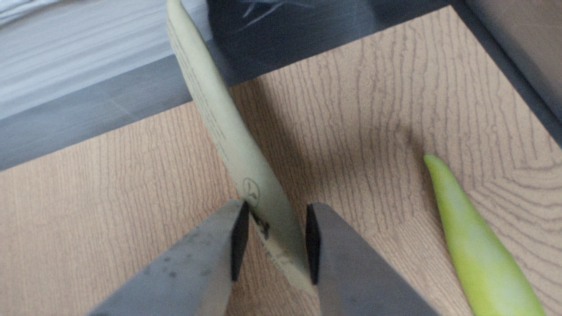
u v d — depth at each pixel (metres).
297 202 0.165
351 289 0.062
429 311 0.056
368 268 0.071
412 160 0.173
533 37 0.177
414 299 0.060
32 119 0.182
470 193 0.167
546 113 0.184
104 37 0.166
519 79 0.192
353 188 0.168
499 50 0.199
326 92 0.187
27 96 0.177
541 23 0.170
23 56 0.155
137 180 0.169
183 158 0.173
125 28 0.167
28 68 0.162
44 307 0.149
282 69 0.192
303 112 0.183
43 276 0.153
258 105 0.184
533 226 0.162
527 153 0.175
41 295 0.151
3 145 0.177
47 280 0.153
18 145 0.177
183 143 0.176
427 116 0.182
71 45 0.162
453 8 0.209
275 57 0.196
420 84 0.189
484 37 0.202
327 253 0.078
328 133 0.178
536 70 0.182
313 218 0.107
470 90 0.188
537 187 0.169
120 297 0.057
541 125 0.180
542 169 0.172
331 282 0.071
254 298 0.150
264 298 0.150
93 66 0.178
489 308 0.115
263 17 0.206
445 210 0.128
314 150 0.175
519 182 0.169
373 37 0.200
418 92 0.187
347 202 0.166
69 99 0.186
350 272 0.069
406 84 0.189
